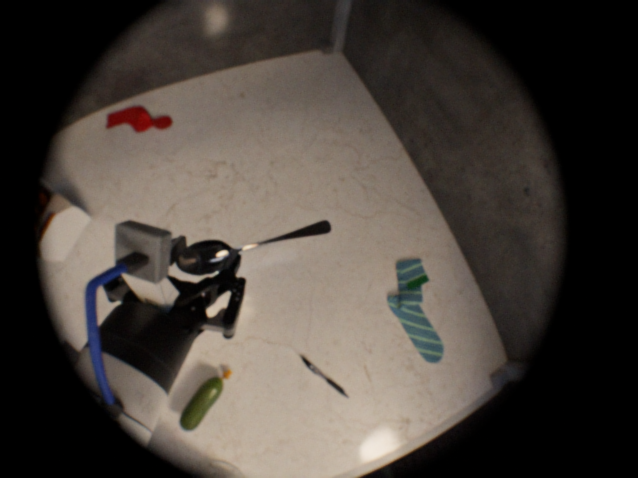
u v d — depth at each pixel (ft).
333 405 1.668
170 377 0.517
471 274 2.038
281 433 1.587
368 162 2.349
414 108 2.080
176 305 0.652
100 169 2.185
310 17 2.417
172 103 2.481
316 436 1.591
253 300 1.883
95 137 2.308
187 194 2.142
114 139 2.305
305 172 2.275
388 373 1.756
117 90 2.326
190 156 2.271
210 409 1.612
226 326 0.659
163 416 1.564
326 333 1.833
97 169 2.184
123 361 0.438
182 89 2.554
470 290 1.991
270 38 2.511
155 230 0.495
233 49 2.480
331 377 1.732
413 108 2.092
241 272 1.948
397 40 1.930
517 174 1.366
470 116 1.564
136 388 0.424
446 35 1.454
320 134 2.427
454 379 1.750
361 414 1.653
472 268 2.017
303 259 2.008
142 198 2.108
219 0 1.928
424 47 1.694
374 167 2.334
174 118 2.414
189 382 1.663
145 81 2.396
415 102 2.039
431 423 1.636
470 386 1.732
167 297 0.598
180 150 2.288
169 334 0.546
